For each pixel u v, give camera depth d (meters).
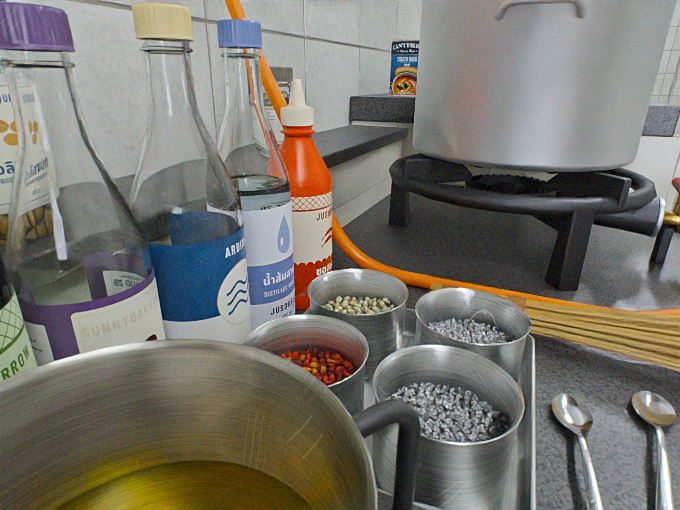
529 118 0.476
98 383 0.180
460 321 0.368
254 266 0.361
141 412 0.192
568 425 0.308
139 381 0.186
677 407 0.331
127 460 0.198
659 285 0.527
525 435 0.291
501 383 0.263
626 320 0.377
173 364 0.187
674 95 4.211
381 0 1.026
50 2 0.370
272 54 0.668
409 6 1.217
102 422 0.186
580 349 0.400
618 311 0.386
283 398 0.177
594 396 0.341
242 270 0.312
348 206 0.718
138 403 0.190
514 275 0.548
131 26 0.442
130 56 0.447
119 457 0.195
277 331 0.316
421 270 0.559
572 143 0.479
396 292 0.382
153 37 0.248
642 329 0.386
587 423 0.309
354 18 0.909
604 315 0.381
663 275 0.554
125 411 0.189
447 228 0.716
